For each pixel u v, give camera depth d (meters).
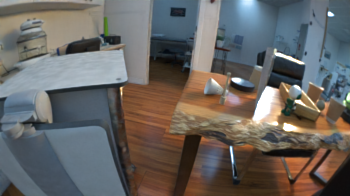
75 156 0.208
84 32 1.800
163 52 4.348
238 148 1.325
